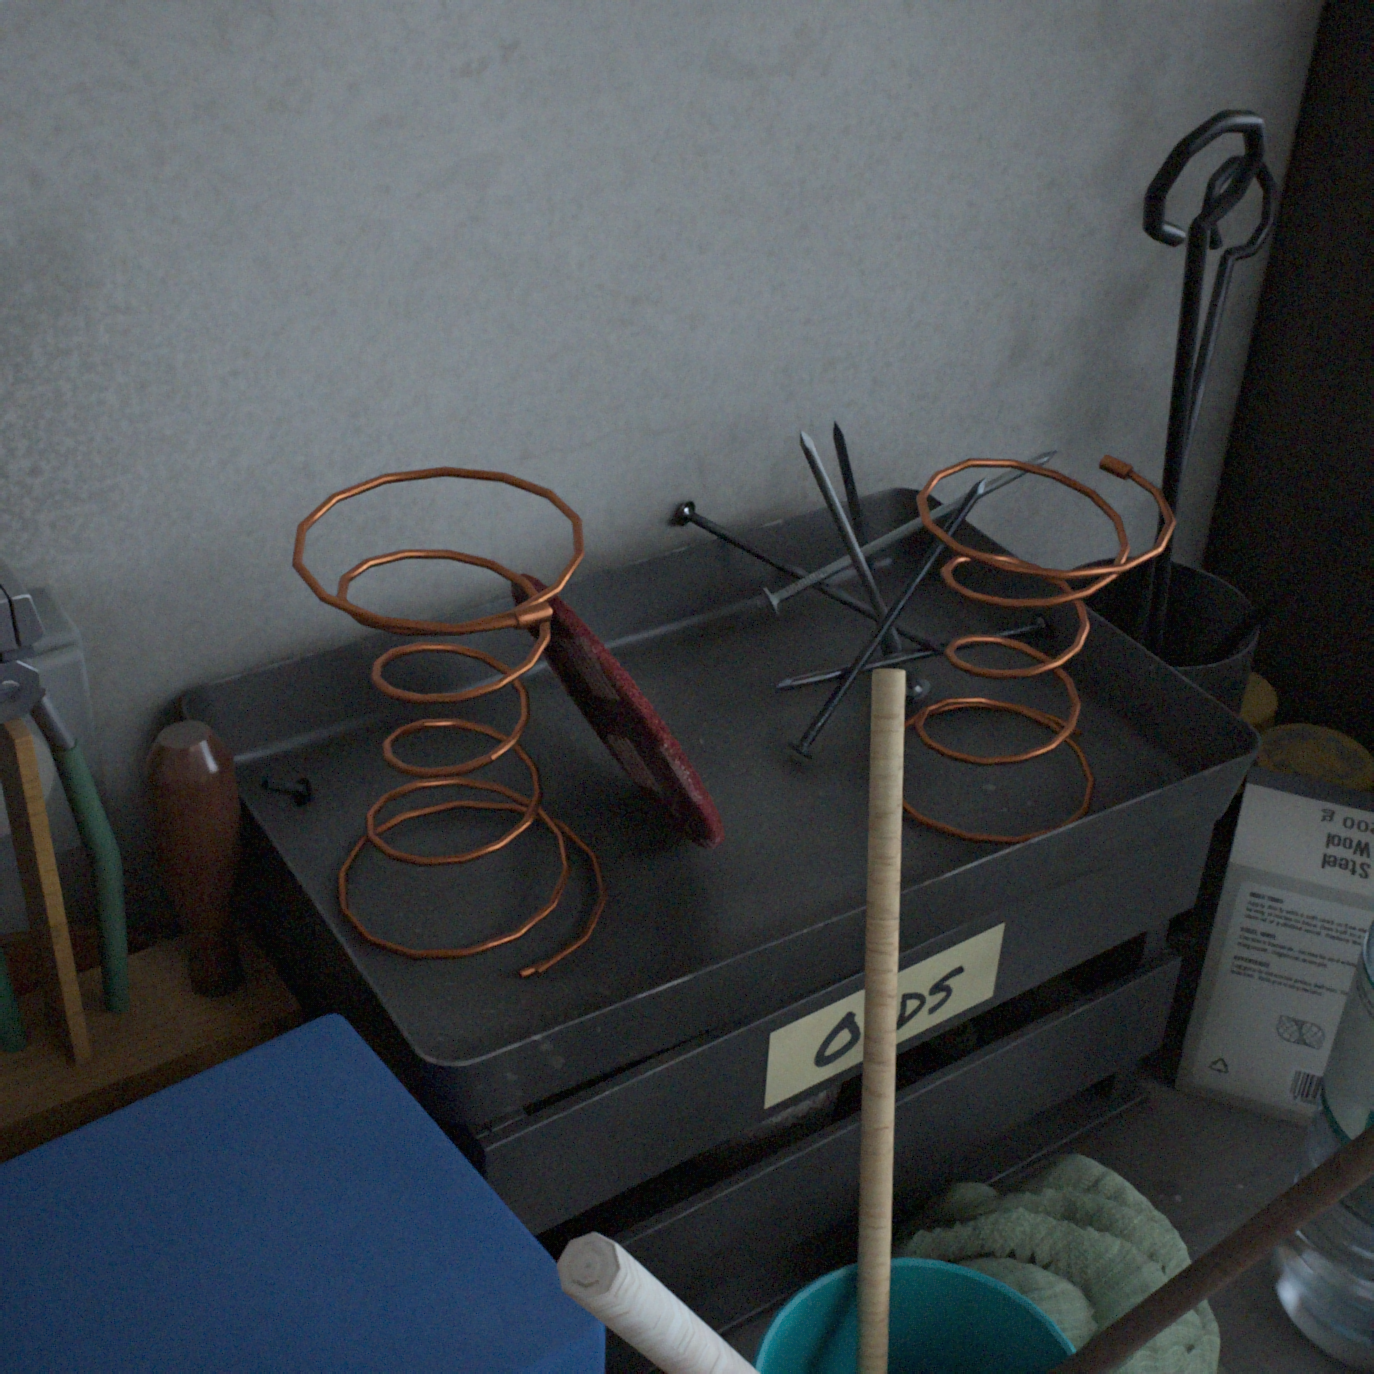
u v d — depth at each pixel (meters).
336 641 0.829
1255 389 1.074
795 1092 0.735
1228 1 0.932
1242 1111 0.905
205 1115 0.603
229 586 0.786
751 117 0.813
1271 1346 0.801
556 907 0.725
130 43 0.658
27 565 0.732
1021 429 1.002
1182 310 0.695
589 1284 0.339
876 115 0.849
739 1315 0.797
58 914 0.682
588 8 0.746
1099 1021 0.843
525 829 0.707
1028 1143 0.877
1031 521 1.043
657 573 0.881
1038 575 0.704
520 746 0.732
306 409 0.765
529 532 0.857
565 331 0.815
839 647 0.893
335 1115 0.605
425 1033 0.688
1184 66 0.937
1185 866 0.819
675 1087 0.691
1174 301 1.018
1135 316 1.007
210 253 0.711
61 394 0.706
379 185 0.735
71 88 0.654
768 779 0.812
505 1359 0.536
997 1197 0.775
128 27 0.655
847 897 0.754
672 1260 0.745
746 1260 0.775
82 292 0.691
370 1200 0.578
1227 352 1.064
